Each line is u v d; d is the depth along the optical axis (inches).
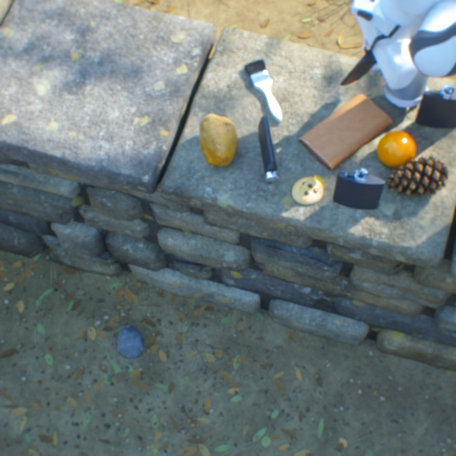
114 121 73.44
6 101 74.60
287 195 69.93
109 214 81.36
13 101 74.59
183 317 95.43
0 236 95.83
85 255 95.18
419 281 73.08
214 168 71.19
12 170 81.02
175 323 95.19
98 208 80.83
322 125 71.91
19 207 86.36
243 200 69.82
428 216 68.80
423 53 57.47
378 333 90.07
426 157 71.15
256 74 74.46
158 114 73.64
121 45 76.94
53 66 76.11
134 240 87.94
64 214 85.75
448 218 68.72
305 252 76.79
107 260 93.97
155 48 76.70
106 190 79.34
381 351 92.72
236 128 72.84
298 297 87.13
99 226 85.99
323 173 70.74
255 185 70.40
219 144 69.06
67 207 81.93
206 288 92.77
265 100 74.00
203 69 78.37
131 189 73.64
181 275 92.89
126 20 78.17
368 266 74.72
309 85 74.57
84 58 76.41
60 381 92.56
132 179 71.48
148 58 76.24
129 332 92.57
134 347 92.52
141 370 92.94
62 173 77.37
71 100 74.49
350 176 65.53
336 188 67.45
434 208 69.10
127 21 78.11
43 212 85.38
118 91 74.77
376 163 71.03
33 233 93.64
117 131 73.00
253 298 92.06
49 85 75.23
